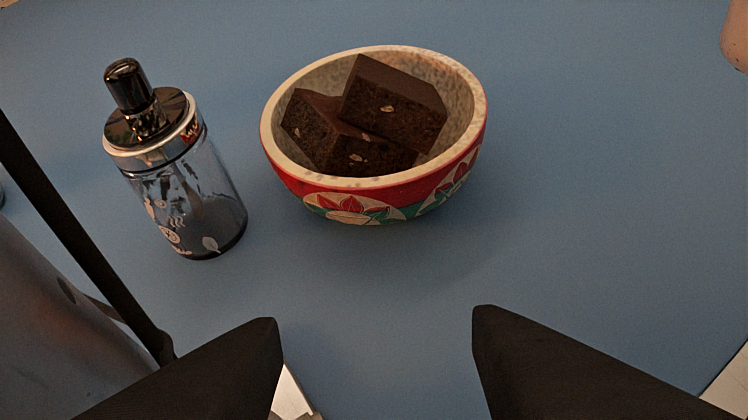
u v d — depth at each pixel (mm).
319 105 326
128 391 65
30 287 85
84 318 105
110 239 382
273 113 344
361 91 310
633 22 510
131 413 59
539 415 55
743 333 264
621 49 475
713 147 369
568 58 472
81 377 90
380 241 348
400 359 288
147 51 598
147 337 131
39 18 785
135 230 385
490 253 330
